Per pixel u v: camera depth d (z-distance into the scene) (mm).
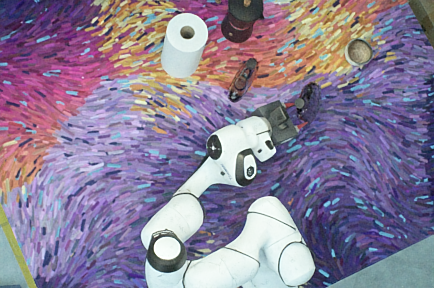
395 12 3127
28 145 2833
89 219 2797
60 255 2757
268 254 2488
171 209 2495
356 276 3784
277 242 2464
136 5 3006
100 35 2961
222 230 2844
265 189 2898
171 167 2876
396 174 2971
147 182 2853
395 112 3029
